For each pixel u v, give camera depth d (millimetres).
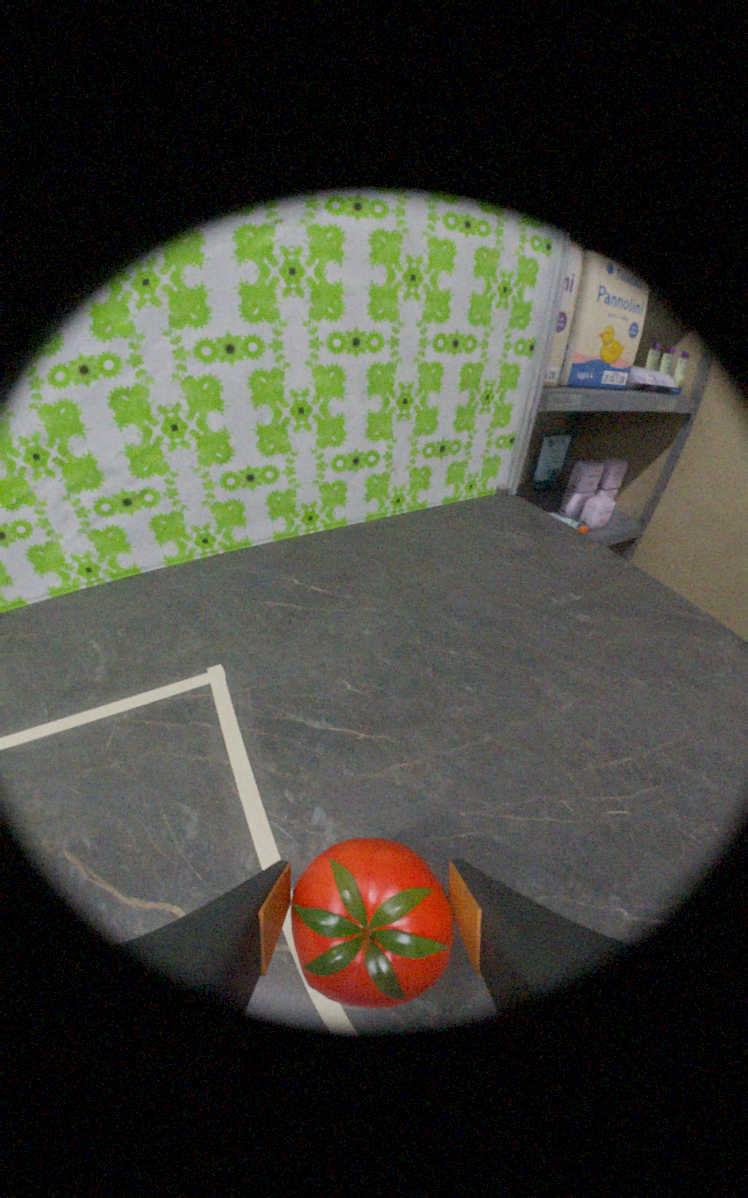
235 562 509
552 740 317
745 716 331
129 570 476
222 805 268
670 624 437
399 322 440
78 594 449
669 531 1233
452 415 561
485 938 85
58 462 362
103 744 298
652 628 431
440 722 329
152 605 437
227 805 268
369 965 98
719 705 343
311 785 284
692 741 313
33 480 358
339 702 342
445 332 473
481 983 188
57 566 426
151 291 308
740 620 1079
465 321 474
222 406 412
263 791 278
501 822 265
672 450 1094
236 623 418
